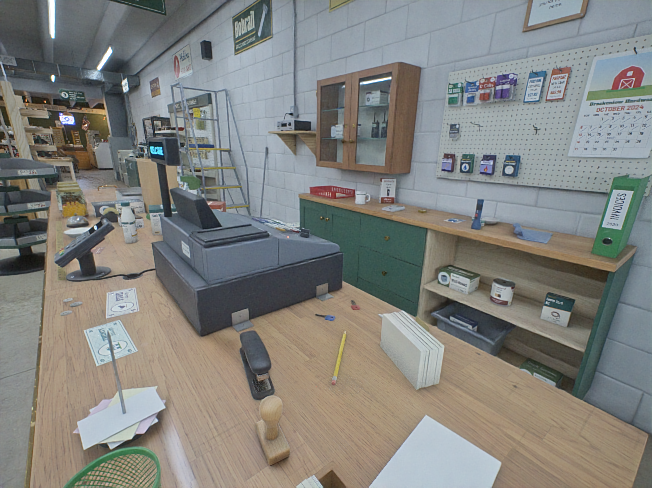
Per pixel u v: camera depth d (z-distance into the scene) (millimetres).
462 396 533
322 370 584
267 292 756
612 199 1280
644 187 1361
